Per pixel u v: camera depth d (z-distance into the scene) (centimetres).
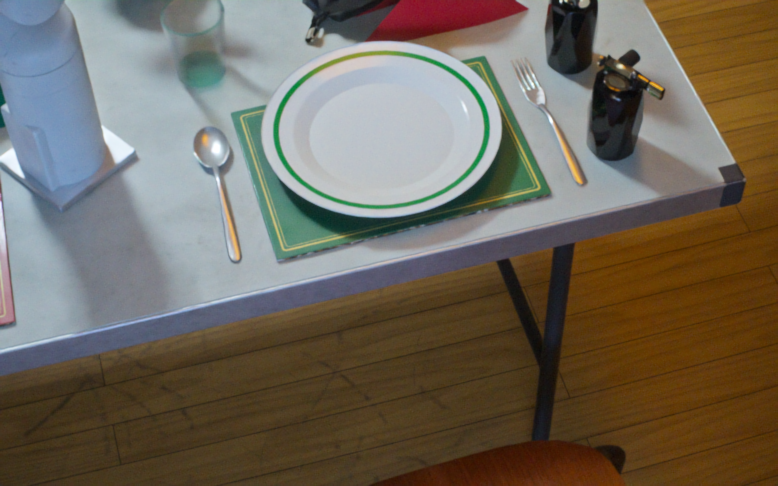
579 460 169.7
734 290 239.0
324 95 164.4
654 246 245.0
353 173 157.7
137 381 230.8
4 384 230.9
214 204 156.9
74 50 145.9
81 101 150.7
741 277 240.5
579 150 160.5
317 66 165.8
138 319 148.0
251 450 222.7
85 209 157.0
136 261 152.5
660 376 229.1
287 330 236.3
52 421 226.5
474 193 156.4
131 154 160.6
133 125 164.4
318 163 158.7
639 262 243.0
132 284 150.6
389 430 224.4
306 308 238.9
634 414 225.0
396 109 163.3
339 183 156.4
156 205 157.1
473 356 232.4
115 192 158.3
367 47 167.4
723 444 221.1
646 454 220.5
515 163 158.8
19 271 152.0
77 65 147.5
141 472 220.7
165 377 231.2
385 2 173.7
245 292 149.7
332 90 164.9
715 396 226.5
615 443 221.9
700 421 223.8
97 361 233.3
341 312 238.2
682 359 230.9
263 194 157.0
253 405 227.7
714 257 243.2
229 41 172.3
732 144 258.7
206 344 234.9
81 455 222.6
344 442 223.3
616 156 158.3
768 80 268.3
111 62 170.7
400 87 165.4
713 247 244.5
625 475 218.4
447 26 172.0
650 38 171.1
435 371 230.8
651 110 163.9
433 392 228.4
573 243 171.3
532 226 154.1
